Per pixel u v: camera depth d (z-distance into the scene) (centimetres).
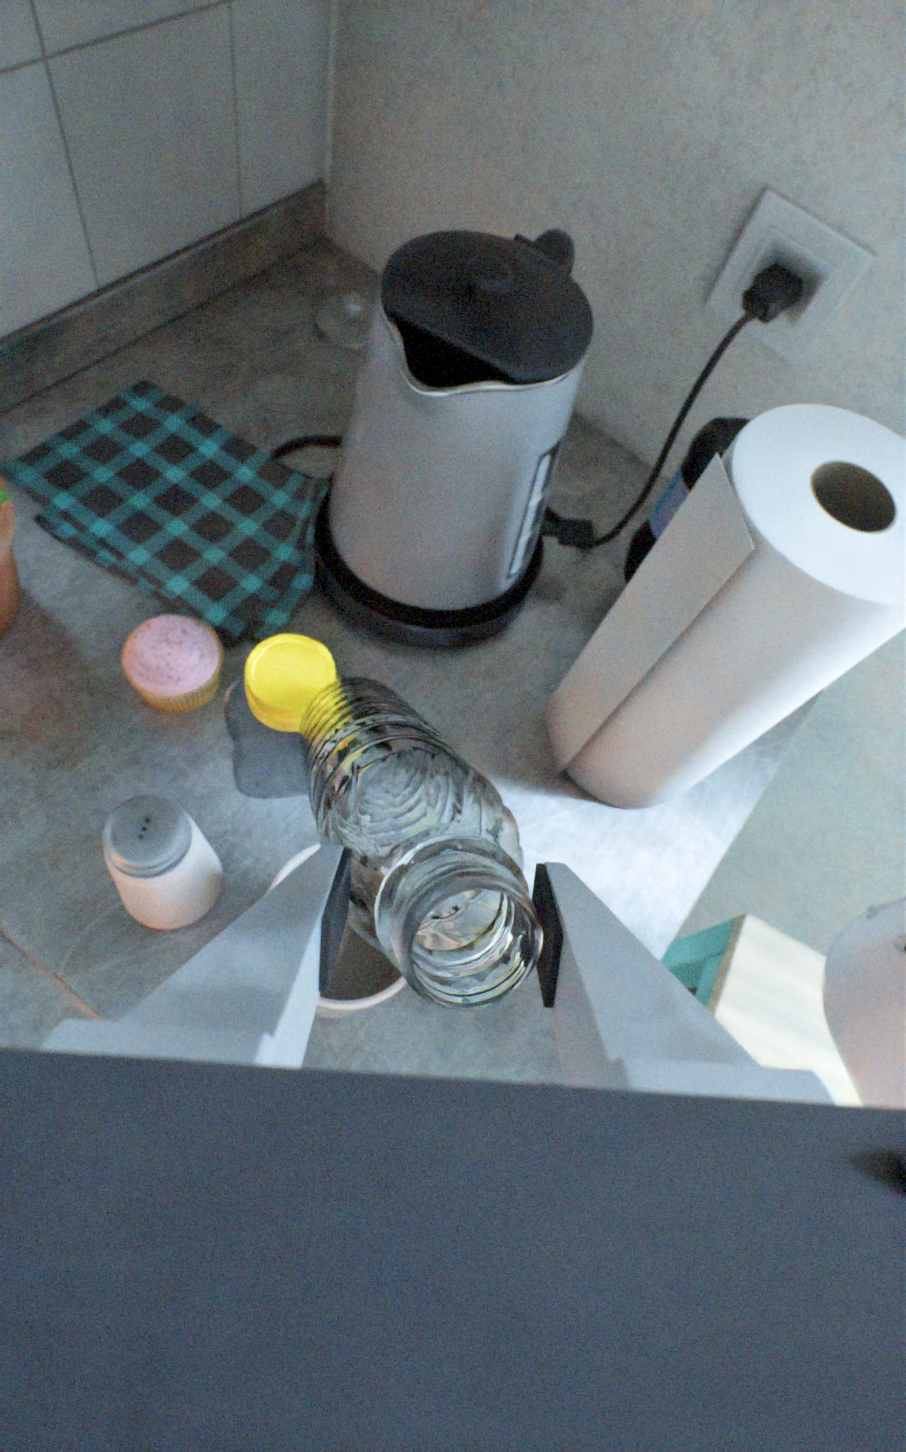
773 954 57.6
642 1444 5.2
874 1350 5.9
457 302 39.8
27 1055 8.2
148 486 57.5
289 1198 6.8
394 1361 5.5
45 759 47.7
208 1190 6.8
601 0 49.9
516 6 53.1
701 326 60.3
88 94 48.8
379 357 41.5
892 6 42.1
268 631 54.0
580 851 52.0
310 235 72.6
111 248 57.3
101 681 50.6
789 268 53.0
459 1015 46.0
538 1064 45.7
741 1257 6.6
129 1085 7.9
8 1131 7.2
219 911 45.9
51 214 51.9
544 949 15.7
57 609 52.2
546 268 42.7
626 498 67.2
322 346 68.0
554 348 40.0
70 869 45.3
